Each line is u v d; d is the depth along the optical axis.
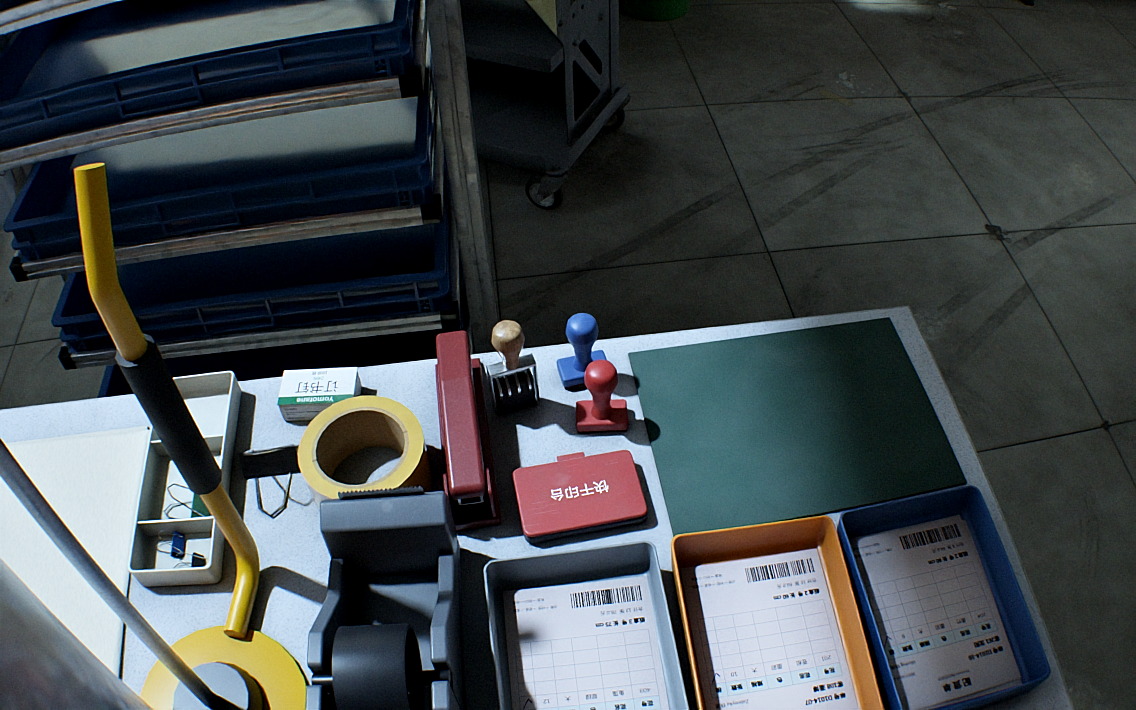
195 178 1.178
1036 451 1.626
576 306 1.920
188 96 0.955
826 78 2.514
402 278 1.200
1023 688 0.552
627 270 1.988
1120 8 3.000
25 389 1.808
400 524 0.611
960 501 0.673
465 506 0.695
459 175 1.275
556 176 2.032
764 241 2.042
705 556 0.667
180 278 1.315
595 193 2.168
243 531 0.629
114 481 0.720
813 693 0.589
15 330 1.937
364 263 1.318
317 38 0.921
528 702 0.595
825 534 0.661
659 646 0.621
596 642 0.624
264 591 0.658
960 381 1.752
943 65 2.586
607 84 2.188
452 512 0.675
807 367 0.788
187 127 0.964
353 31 0.926
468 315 1.491
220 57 0.916
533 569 0.650
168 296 1.290
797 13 2.793
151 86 0.936
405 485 0.672
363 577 0.645
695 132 2.329
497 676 0.579
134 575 0.642
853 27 2.738
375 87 0.965
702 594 0.647
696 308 1.906
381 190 1.083
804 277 1.960
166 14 1.151
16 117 0.925
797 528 0.658
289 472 0.730
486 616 0.645
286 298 1.206
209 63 0.929
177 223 1.087
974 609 0.621
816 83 2.494
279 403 0.752
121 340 0.468
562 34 1.856
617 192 2.168
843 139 2.306
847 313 0.835
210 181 1.170
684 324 1.877
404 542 0.621
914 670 0.593
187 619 0.640
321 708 0.509
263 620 0.641
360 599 0.633
